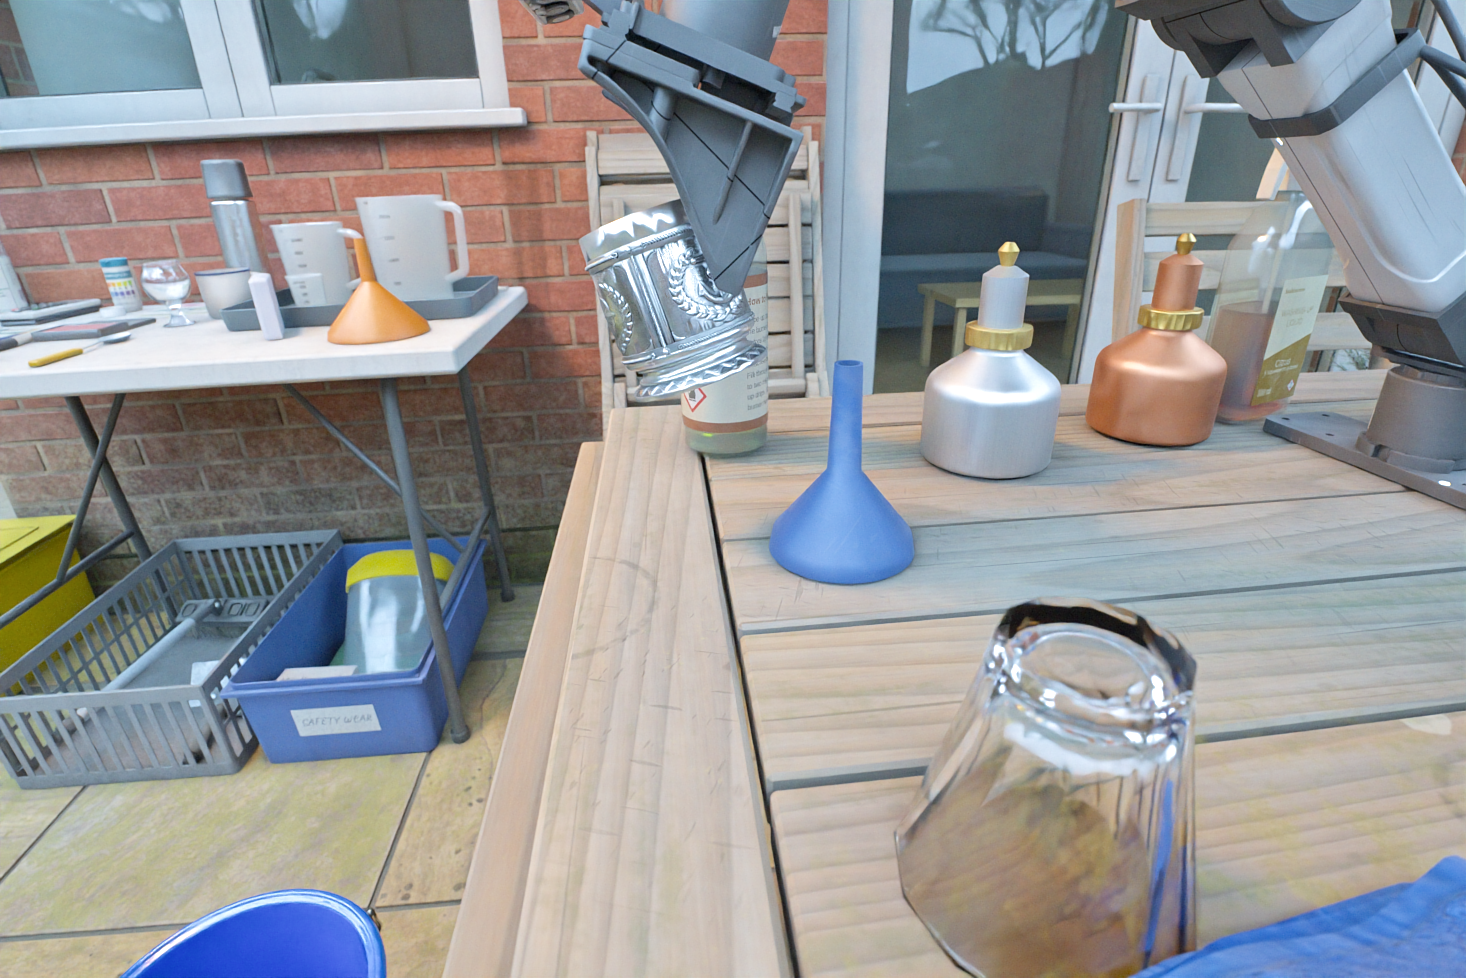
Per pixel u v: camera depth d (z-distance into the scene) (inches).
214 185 48.94
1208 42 14.93
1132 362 20.98
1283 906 7.96
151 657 53.72
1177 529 16.56
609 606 14.17
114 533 64.86
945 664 12.24
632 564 15.70
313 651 56.67
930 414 19.93
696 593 14.53
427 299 44.45
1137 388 20.93
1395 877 8.21
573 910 8.22
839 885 8.44
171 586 67.61
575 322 61.50
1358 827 8.88
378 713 47.92
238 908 27.97
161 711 54.03
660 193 53.31
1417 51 13.49
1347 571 14.61
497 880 10.02
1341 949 6.62
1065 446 21.79
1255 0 12.91
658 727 10.99
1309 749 10.13
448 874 40.94
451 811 45.15
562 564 18.38
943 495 18.64
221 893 39.88
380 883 40.65
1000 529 16.80
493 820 10.99
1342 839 8.73
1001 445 18.76
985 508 17.86
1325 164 15.16
